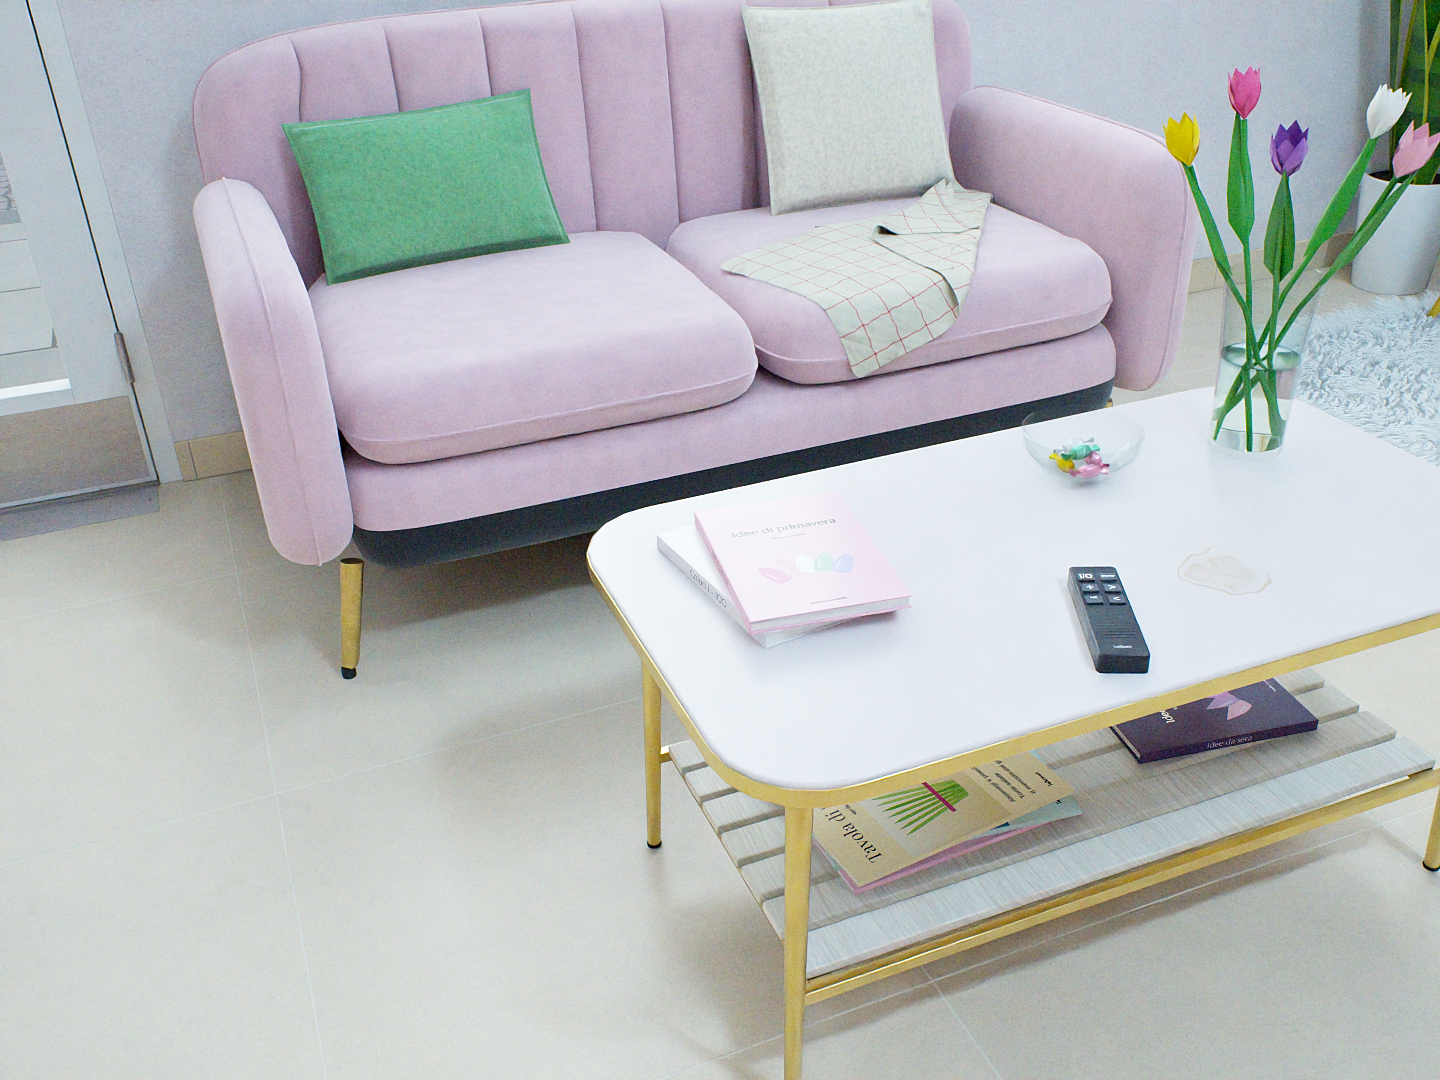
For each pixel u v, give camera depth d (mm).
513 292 2011
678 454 1913
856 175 2318
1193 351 2884
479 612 2063
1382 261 3104
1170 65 2907
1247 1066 1305
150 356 2379
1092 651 1171
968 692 1136
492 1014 1387
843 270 2025
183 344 2391
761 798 1057
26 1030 1393
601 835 1616
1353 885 1508
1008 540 1359
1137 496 1431
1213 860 1366
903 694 1137
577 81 2245
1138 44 2854
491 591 2116
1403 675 1847
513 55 2185
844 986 1234
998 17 2703
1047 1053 1324
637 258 2132
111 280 2300
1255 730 1490
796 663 1182
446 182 2095
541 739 1783
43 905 1548
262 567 2206
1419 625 1224
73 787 1730
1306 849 1559
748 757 1070
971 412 2076
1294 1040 1330
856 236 2166
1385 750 1476
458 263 2131
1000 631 1215
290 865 1590
